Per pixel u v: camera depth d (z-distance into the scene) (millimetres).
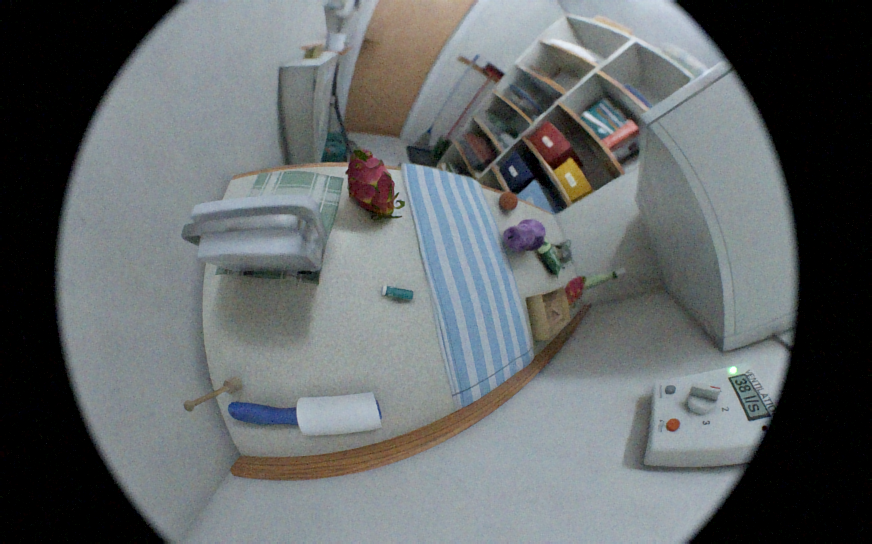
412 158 1649
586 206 555
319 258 193
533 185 839
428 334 265
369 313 236
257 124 186
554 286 501
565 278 575
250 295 161
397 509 65
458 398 248
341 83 789
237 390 104
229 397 98
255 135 200
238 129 127
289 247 124
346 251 245
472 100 1202
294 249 126
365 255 256
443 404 239
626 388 104
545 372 286
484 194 451
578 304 597
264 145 264
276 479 60
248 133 168
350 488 88
